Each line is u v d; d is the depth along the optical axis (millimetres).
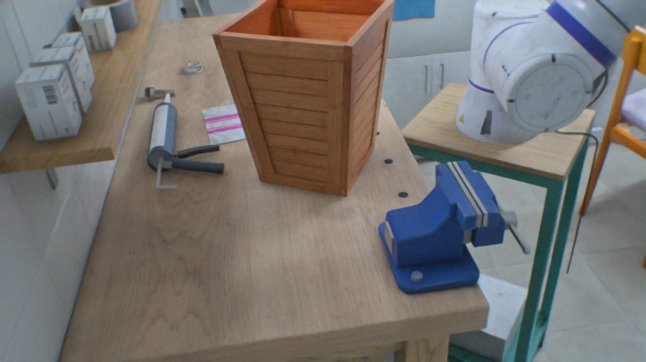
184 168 1181
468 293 876
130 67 924
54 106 712
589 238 2294
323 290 898
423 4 2350
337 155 1041
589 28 999
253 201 1104
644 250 2218
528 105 1063
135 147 1301
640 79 2666
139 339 836
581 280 2106
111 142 724
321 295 890
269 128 1063
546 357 1836
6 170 711
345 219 1043
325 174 1087
